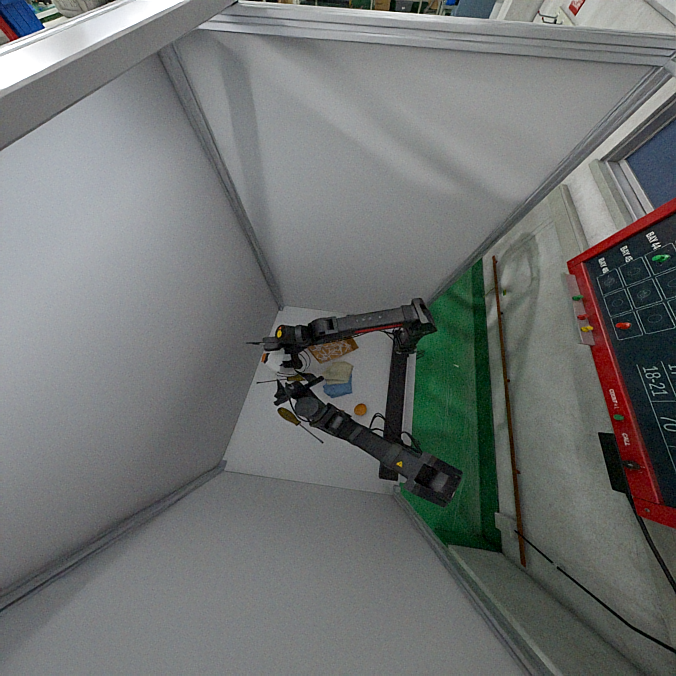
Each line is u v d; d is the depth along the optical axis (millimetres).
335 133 361
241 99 335
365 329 547
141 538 385
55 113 132
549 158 356
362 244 596
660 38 230
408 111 323
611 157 1115
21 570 265
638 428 695
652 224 783
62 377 263
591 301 910
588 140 317
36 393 243
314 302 979
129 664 214
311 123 352
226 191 474
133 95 272
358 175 421
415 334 589
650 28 1054
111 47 150
